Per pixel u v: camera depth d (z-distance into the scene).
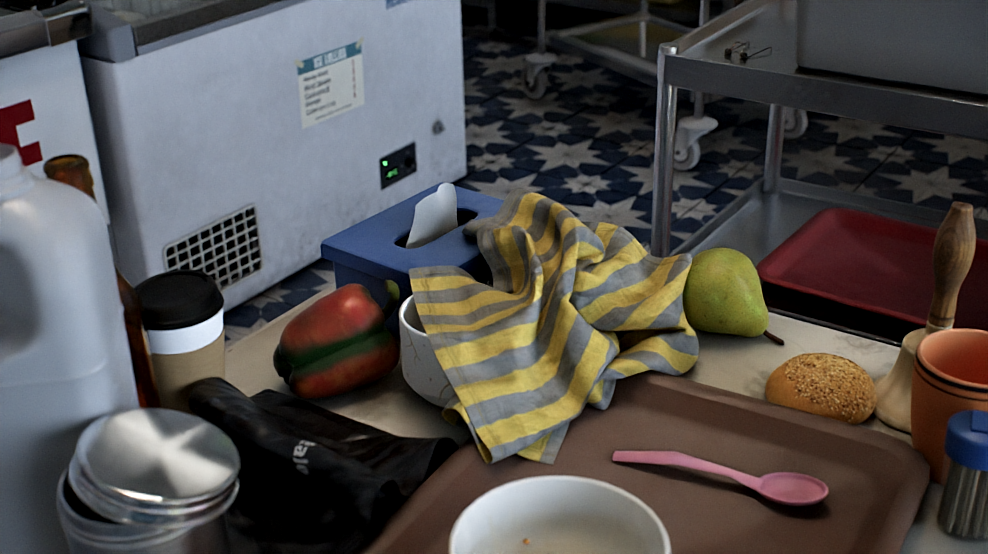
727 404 0.853
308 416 0.879
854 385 0.849
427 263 0.945
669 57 1.482
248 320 2.533
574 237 0.899
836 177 3.148
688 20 3.907
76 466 0.637
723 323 0.945
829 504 0.778
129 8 2.910
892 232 1.762
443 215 1.008
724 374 0.923
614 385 0.888
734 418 0.848
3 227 0.632
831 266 1.686
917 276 1.654
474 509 0.689
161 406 0.853
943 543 0.746
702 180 3.150
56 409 0.663
